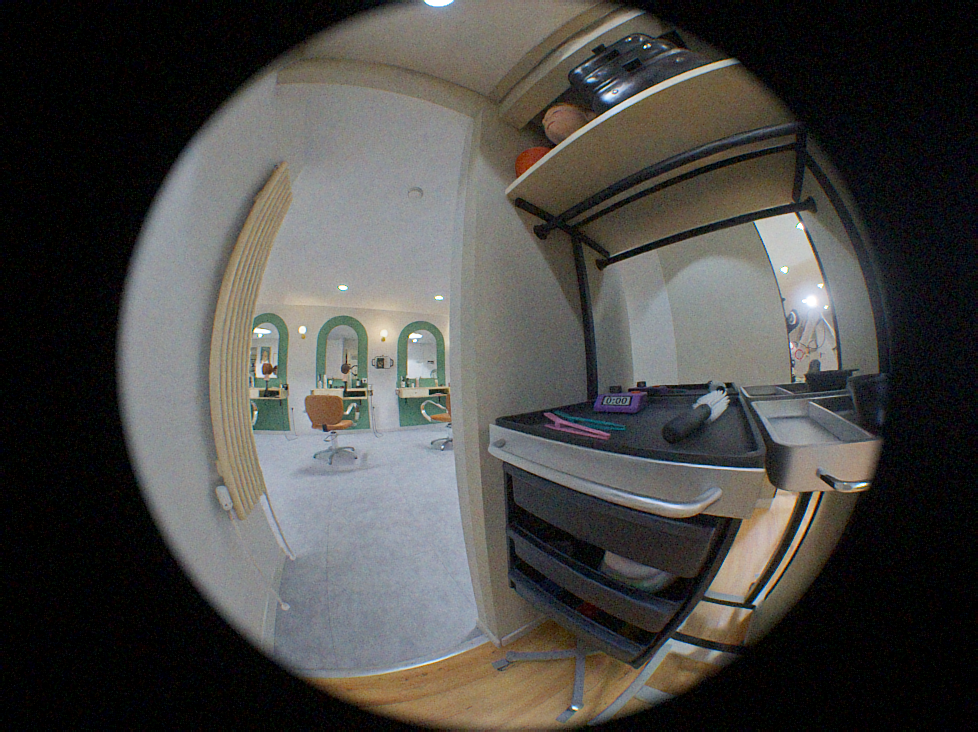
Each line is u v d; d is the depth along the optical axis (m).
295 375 2.698
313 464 1.711
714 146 0.140
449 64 0.292
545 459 0.217
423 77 0.314
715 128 0.130
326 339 3.059
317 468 1.644
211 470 0.242
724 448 0.130
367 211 1.266
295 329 2.729
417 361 4.010
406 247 1.891
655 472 0.125
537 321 0.485
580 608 0.190
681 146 0.217
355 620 0.304
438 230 1.693
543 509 0.241
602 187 0.411
